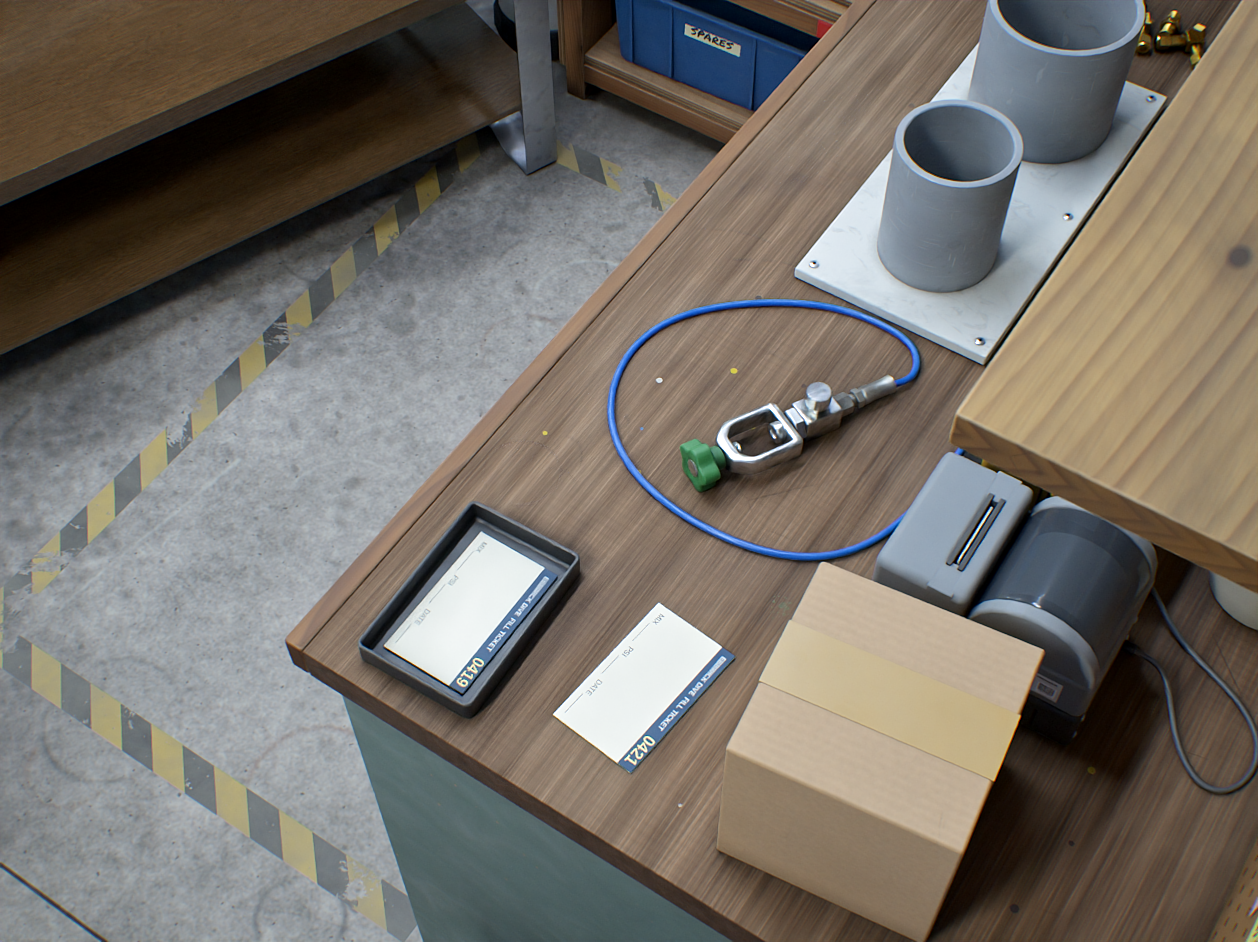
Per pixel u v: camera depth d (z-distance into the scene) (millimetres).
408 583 1217
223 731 2165
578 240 2657
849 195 1466
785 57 2537
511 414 1335
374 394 2483
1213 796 1133
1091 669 1065
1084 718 1168
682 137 2788
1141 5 1399
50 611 2274
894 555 1111
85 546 2335
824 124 1518
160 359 2529
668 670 1194
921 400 1333
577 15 2697
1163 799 1132
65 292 2395
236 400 2481
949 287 1377
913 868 991
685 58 2665
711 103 2691
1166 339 596
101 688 2205
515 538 1259
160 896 2037
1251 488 558
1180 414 577
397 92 2627
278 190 2507
